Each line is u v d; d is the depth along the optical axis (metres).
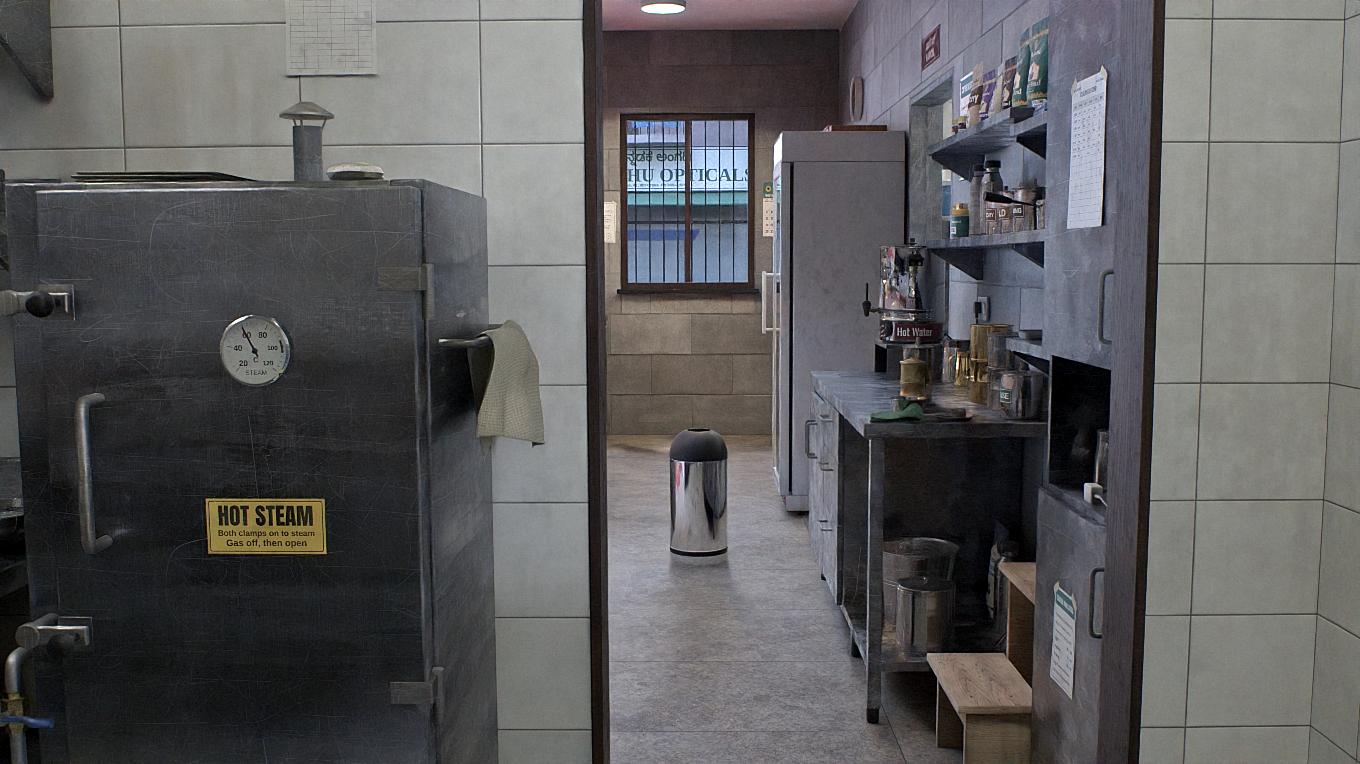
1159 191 1.993
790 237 6.122
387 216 1.471
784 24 8.716
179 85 1.999
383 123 2.002
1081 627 2.468
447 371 1.649
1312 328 2.020
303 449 1.501
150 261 1.480
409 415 1.495
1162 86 1.976
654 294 9.111
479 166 2.008
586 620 2.083
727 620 4.449
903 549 3.943
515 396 1.756
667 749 3.268
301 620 1.523
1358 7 1.925
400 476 1.503
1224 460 2.044
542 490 2.061
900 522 3.977
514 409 1.752
